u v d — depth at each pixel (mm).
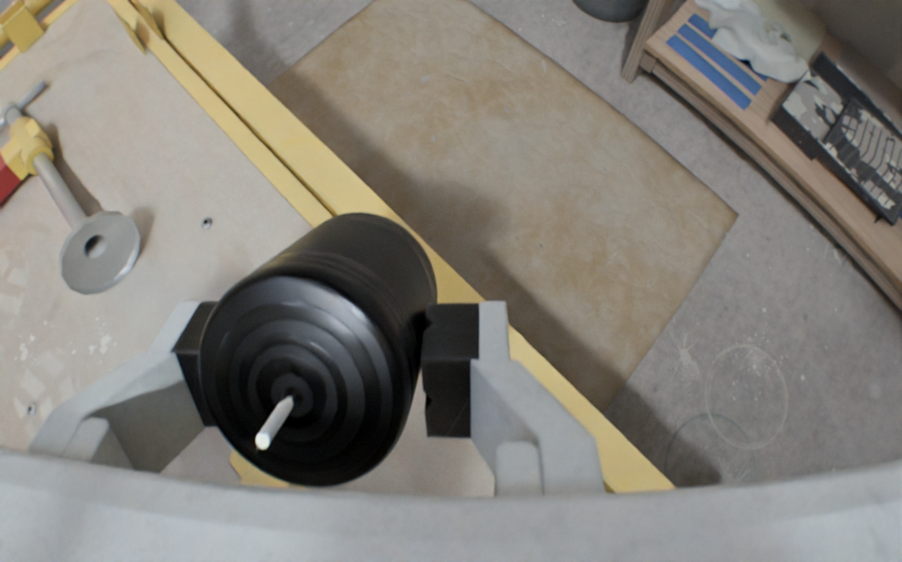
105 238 436
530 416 75
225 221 482
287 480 85
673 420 1179
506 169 1375
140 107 525
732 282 1288
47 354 438
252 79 533
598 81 1477
